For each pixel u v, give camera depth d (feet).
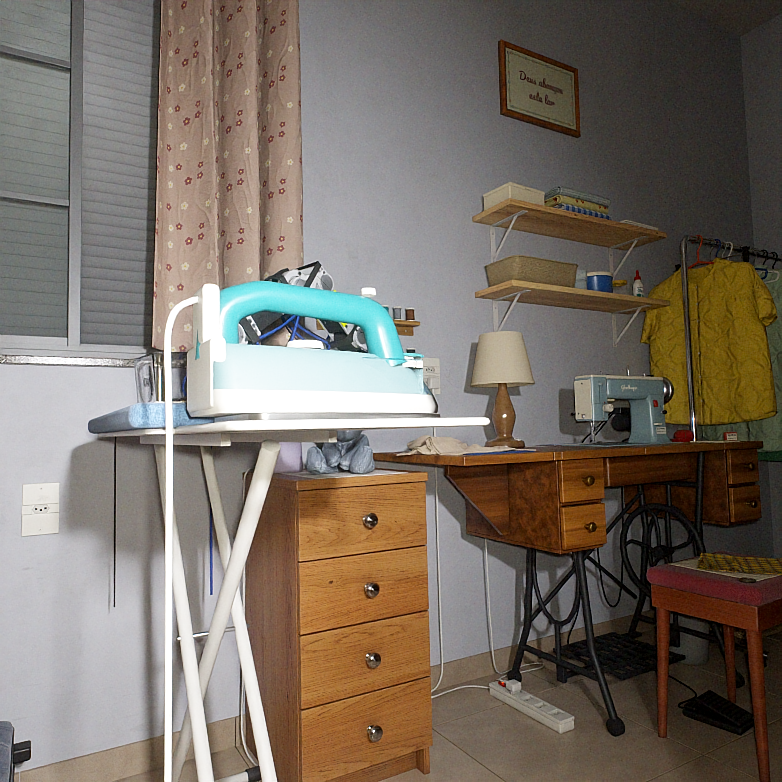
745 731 5.342
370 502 4.694
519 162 7.577
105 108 5.564
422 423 1.840
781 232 9.718
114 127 5.614
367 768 4.714
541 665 6.994
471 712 5.878
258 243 5.249
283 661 4.609
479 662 6.707
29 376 4.791
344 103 6.387
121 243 5.568
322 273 4.331
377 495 4.729
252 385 1.779
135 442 5.142
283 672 4.606
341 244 6.252
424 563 4.898
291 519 4.506
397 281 6.559
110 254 5.521
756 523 9.566
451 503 6.706
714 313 7.585
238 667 5.436
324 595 4.453
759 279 7.103
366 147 6.483
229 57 5.500
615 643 6.678
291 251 5.499
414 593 4.832
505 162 7.460
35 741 4.641
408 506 4.861
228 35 5.532
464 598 6.703
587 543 5.301
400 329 6.504
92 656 4.871
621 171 8.538
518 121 7.617
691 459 6.807
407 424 1.814
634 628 7.342
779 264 9.737
